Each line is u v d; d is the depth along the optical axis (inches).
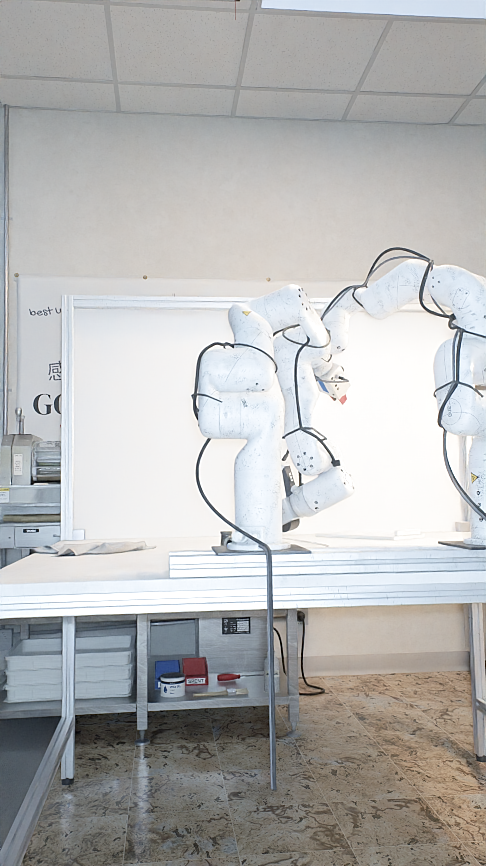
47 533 115.43
